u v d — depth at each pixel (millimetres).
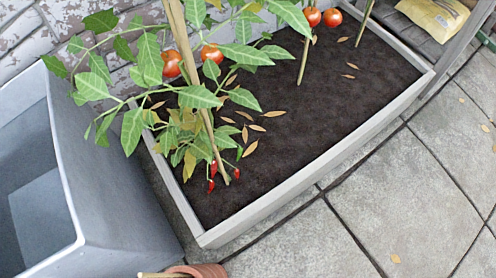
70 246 303
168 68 476
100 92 252
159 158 749
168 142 367
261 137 805
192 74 303
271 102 870
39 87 551
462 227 816
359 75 916
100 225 385
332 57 961
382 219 876
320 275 799
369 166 984
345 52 972
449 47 843
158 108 874
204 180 749
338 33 1032
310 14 554
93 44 639
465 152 981
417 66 923
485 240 771
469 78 1204
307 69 932
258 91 891
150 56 440
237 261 841
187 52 270
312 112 840
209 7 796
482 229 803
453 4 1031
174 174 756
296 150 777
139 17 456
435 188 913
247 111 856
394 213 882
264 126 821
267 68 939
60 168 364
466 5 1212
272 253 849
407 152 1003
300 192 913
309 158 763
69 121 489
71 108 539
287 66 942
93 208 396
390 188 932
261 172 751
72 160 413
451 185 910
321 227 883
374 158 1000
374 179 956
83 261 354
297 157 767
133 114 289
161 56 480
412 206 887
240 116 843
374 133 954
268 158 765
